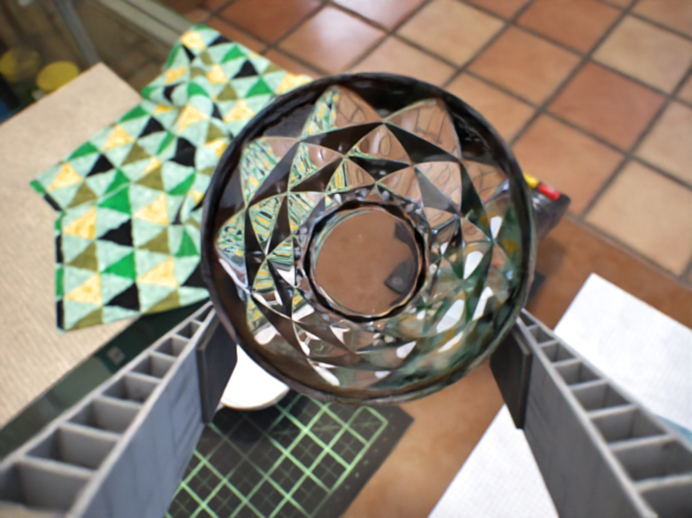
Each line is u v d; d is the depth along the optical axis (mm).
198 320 147
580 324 536
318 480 477
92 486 82
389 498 470
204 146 626
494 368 157
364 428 496
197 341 132
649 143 1798
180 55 728
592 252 574
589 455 95
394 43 2089
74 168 654
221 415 508
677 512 85
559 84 1949
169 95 679
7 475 87
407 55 2053
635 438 105
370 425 497
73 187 640
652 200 1691
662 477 96
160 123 681
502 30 2100
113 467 87
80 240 595
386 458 486
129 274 580
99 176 646
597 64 1989
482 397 507
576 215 1684
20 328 560
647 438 94
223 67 729
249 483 479
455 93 1947
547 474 117
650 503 83
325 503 468
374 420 499
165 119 684
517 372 134
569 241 581
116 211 602
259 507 469
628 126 1838
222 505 471
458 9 2165
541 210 452
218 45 750
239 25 2187
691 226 1640
